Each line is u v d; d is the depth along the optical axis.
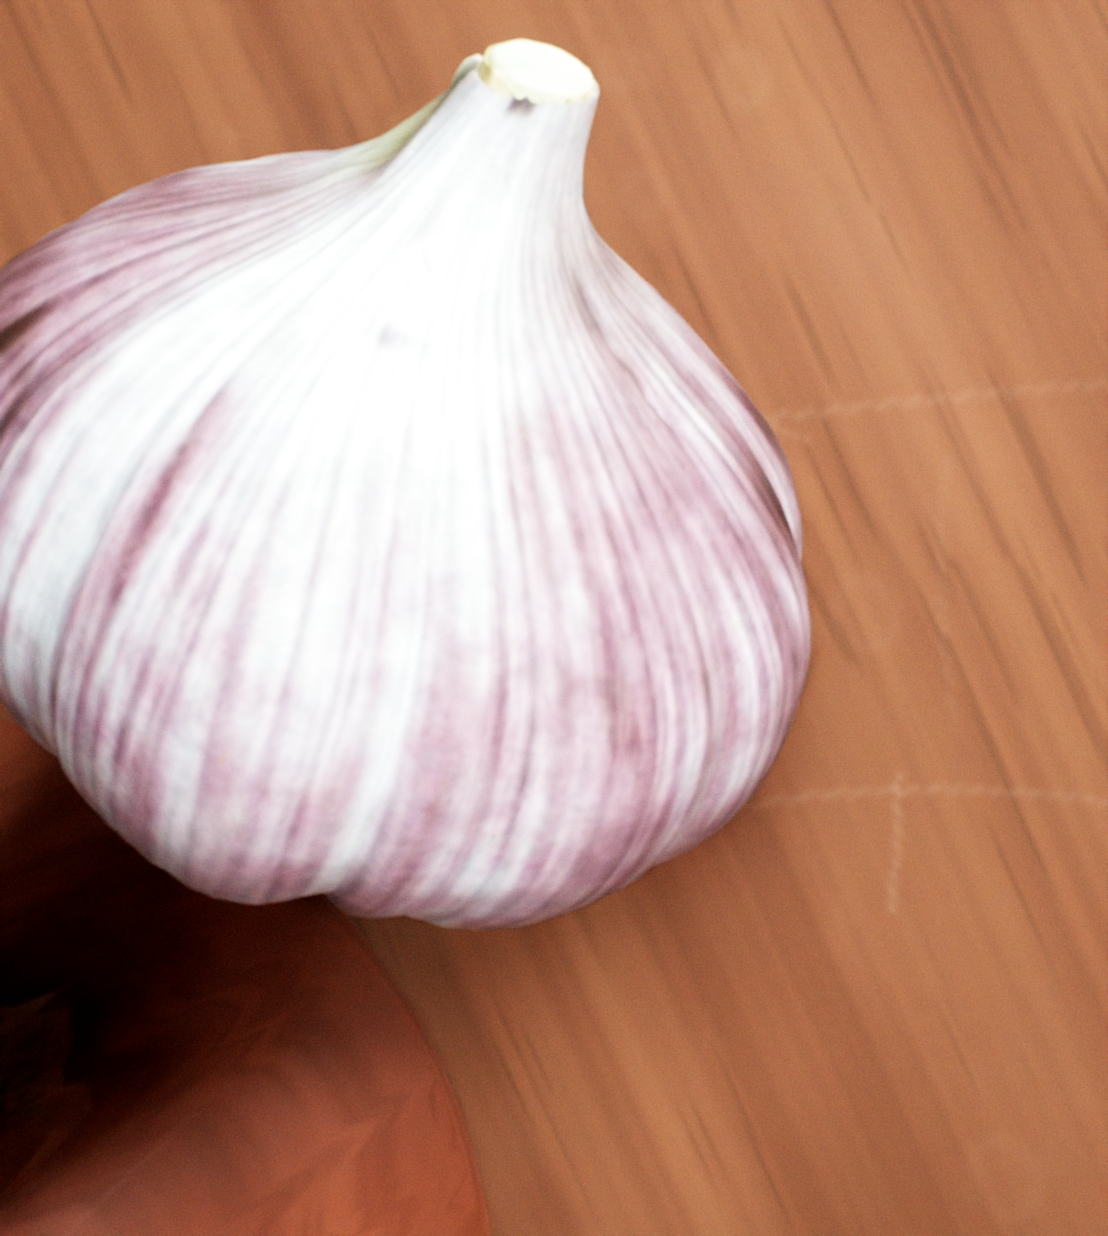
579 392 0.183
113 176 0.234
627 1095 0.234
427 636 0.177
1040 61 0.207
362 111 0.226
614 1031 0.233
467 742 0.178
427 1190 0.224
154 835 0.183
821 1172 0.229
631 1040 0.233
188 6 0.229
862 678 0.220
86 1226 0.189
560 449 0.181
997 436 0.213
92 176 0.235
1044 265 0.209
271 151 0.229
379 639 0.176
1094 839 0.216
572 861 0.185
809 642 0.197
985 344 0.212
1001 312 0.211
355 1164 0.216
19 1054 0.195
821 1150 0.229
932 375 0.214
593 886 0.188
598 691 0.180
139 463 0.180
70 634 0.181
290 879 0.184
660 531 0.184
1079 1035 0.220
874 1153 0.227
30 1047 0.196
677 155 0.217
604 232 0.221
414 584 0.177
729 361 0.219
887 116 0.211
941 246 0.212
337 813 0.179
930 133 0.210
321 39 0.226
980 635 0.216
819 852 0.224
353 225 0.183
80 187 0.236
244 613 0.175
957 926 0.221
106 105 0.233
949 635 0.217
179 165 0.232
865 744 0.221
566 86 0.180
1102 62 0.205
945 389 0.214
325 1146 0.214
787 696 0.193
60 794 0.225
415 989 0.239
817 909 0.225
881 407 0.216
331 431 0.177
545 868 0.185
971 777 0.219
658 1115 0.233
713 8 0.214
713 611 0.186
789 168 0.215
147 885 0.219
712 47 0.215
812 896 0.225
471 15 0.221
